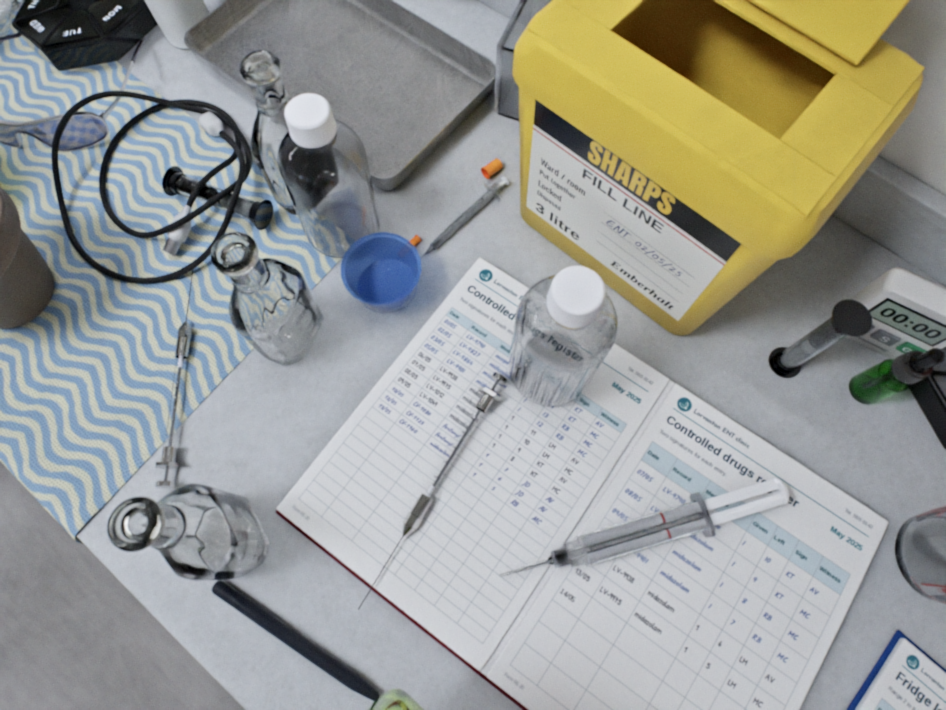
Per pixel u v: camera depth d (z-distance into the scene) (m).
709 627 0.383
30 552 1.264
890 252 0.492
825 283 0.483
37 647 1.203
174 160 0.518
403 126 0.531
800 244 0.302
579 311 0.310
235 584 0.406
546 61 0.325
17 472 0.427
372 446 0.422
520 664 0.376
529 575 0.394
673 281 0.402
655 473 0.416
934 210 0.438
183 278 0.481
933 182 0.443
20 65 0.555
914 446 0.439
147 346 0.461
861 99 0.309
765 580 0.393
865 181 0.458
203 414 0.445
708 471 0.417
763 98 0.405
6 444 0.433
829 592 0.390
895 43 0.387
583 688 0.372
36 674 1.186
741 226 0.309
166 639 1.210
